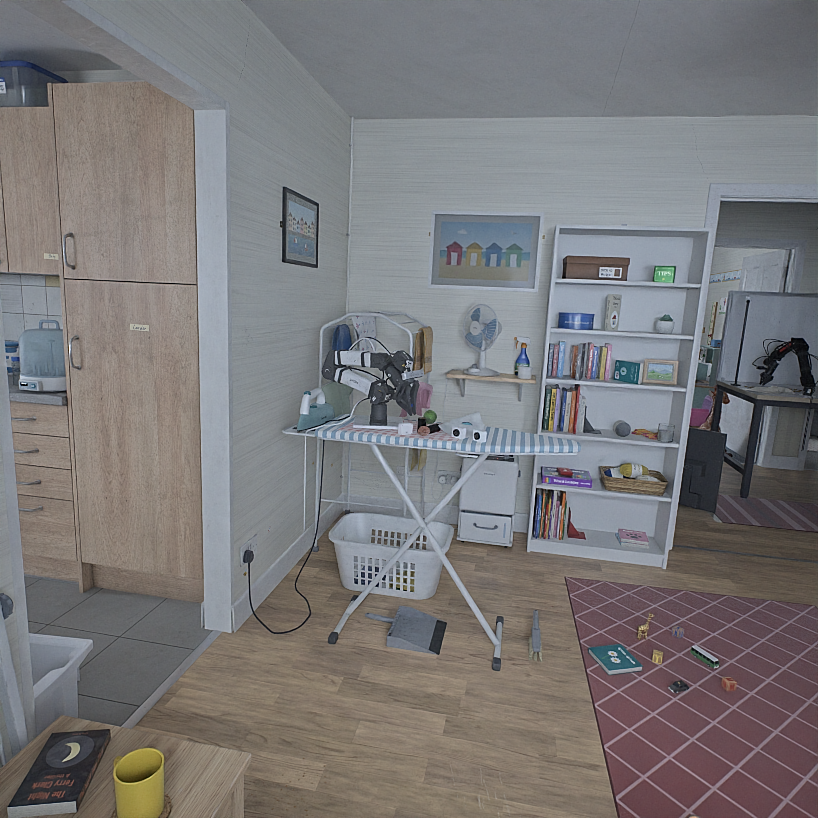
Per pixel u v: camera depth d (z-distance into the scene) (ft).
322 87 9.407
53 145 7.458
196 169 6.760
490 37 7.368
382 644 7.693
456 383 11.511
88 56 8.600
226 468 7.365
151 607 8.318
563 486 10.568
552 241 10.705
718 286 24.382
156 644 7.458
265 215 7.772
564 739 6.154
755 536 12.120
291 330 8.965
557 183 10.517
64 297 7.810
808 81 8.255
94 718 6.131
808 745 6.209
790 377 16.587
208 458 7.390
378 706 6.517
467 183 10.818
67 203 7.561
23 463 8.412
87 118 7.304
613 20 6.787
